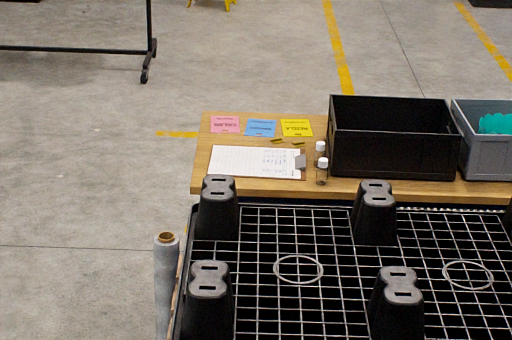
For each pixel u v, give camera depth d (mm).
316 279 2081
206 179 2292
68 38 6077
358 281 2099
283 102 5128
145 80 5317
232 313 1940
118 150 4453
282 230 2319
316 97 5220
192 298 1811
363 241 2236
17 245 3591
